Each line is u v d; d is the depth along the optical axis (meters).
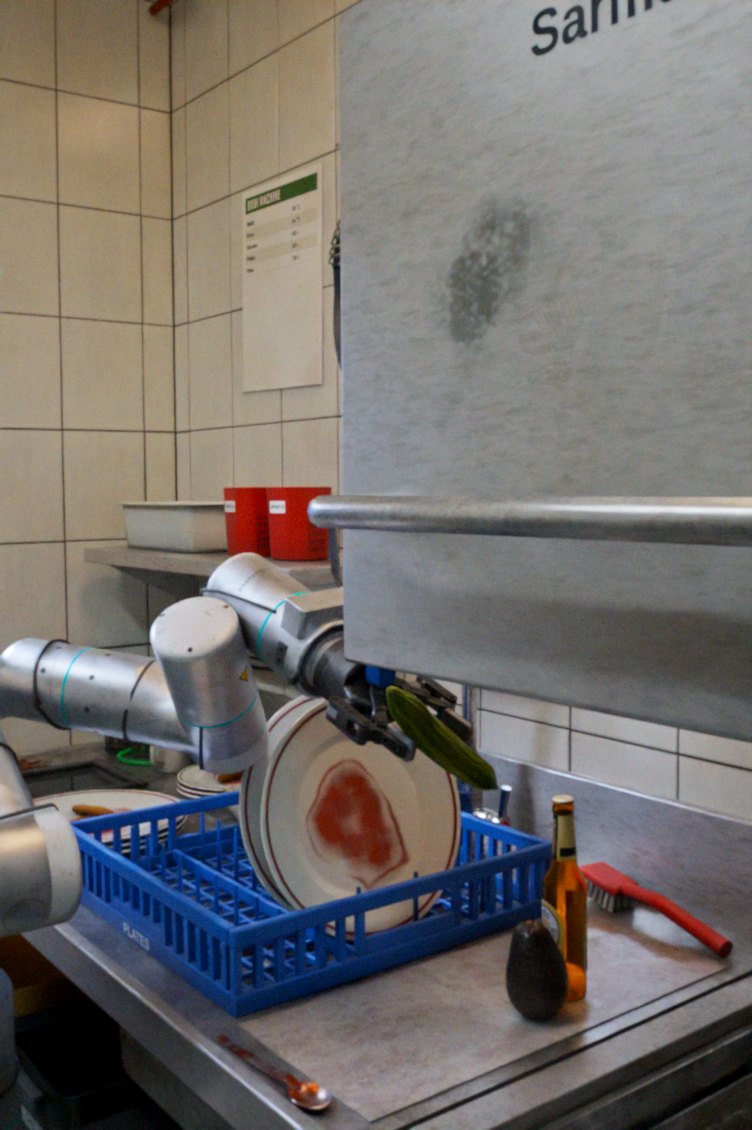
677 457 0.645
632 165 0.660
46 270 2.451
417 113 0.816
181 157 2.577
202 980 1.268
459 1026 1.188
